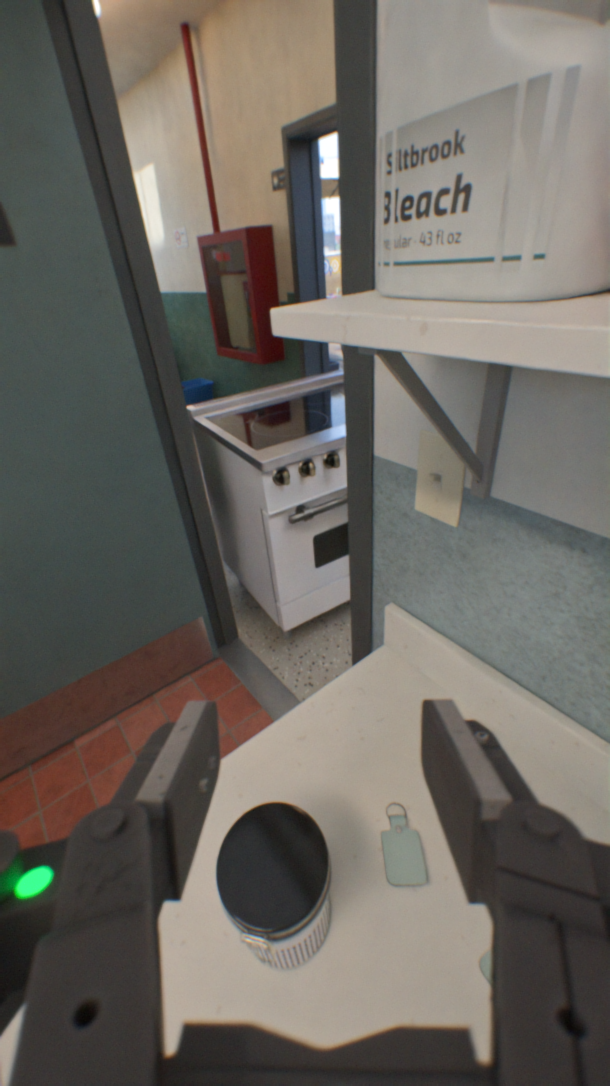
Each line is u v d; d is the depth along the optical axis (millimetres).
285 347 3566
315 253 3132
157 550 1535
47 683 1494
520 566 520
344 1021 410
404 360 351
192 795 92
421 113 260
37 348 1101
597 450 404
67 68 973
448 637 675
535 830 67
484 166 241
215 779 113
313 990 429
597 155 214
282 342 3546
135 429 1323
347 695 707
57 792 1503
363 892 490
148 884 62
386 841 523
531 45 207
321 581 1812
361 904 482
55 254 1048
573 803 547
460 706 672
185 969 450
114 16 2728
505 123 226
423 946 449
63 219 1030
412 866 500
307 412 1780
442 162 260
